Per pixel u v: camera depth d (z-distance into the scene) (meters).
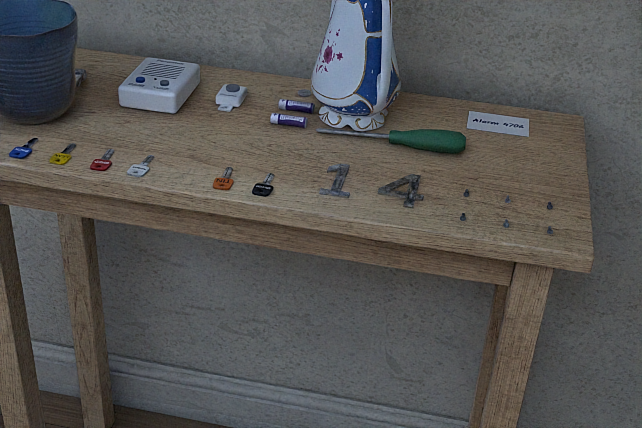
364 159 1.165
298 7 1.334
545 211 1.082
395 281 1.561
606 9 1.243
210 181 1.101
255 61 1.394
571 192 1.122
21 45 1.106
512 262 1.091
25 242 1.689
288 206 1.062
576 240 1.033
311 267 1.582
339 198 1.083
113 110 1.244
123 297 1.711
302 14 1.338
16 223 1.669
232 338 1.709
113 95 1.282
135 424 1.805
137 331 1.751
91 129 1.195
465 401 1.673
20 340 1.343
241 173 1.120
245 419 1.792
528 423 1.670
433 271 1.122
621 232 1.421
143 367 1.785
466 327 1.582
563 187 1.131
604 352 1.549
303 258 1.575
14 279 1.294
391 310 1.596
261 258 1.594
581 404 1.620
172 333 1.734
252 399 1.761
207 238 1.596
